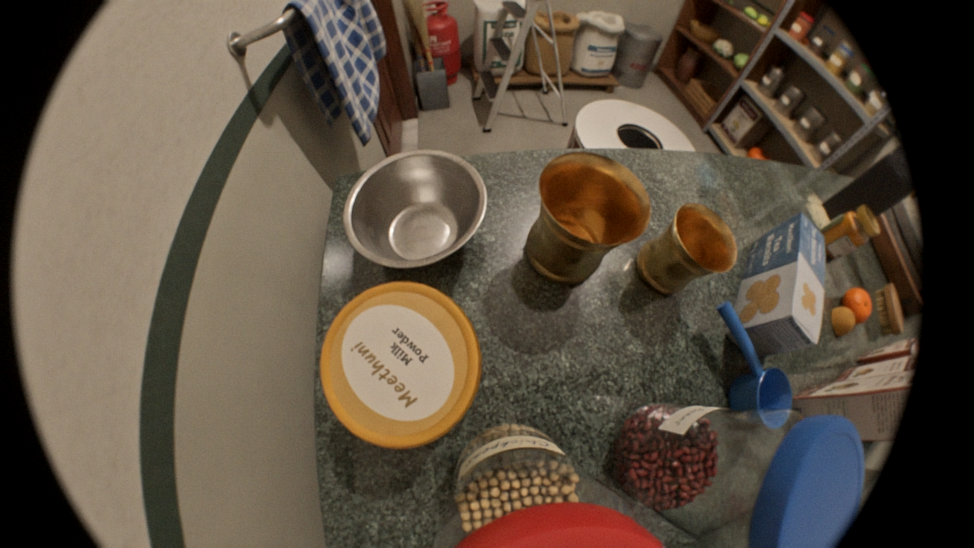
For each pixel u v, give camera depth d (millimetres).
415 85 1691
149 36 88
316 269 374
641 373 253
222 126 192
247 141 231
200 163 171
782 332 183
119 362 93
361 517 213
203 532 108
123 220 104
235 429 181
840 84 464
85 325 74
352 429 130
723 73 1426
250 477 179
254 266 245
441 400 135
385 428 130
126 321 104
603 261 303
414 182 327
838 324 224
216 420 164
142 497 77
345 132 506
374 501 220
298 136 334
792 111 872
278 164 290
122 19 59
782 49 789
